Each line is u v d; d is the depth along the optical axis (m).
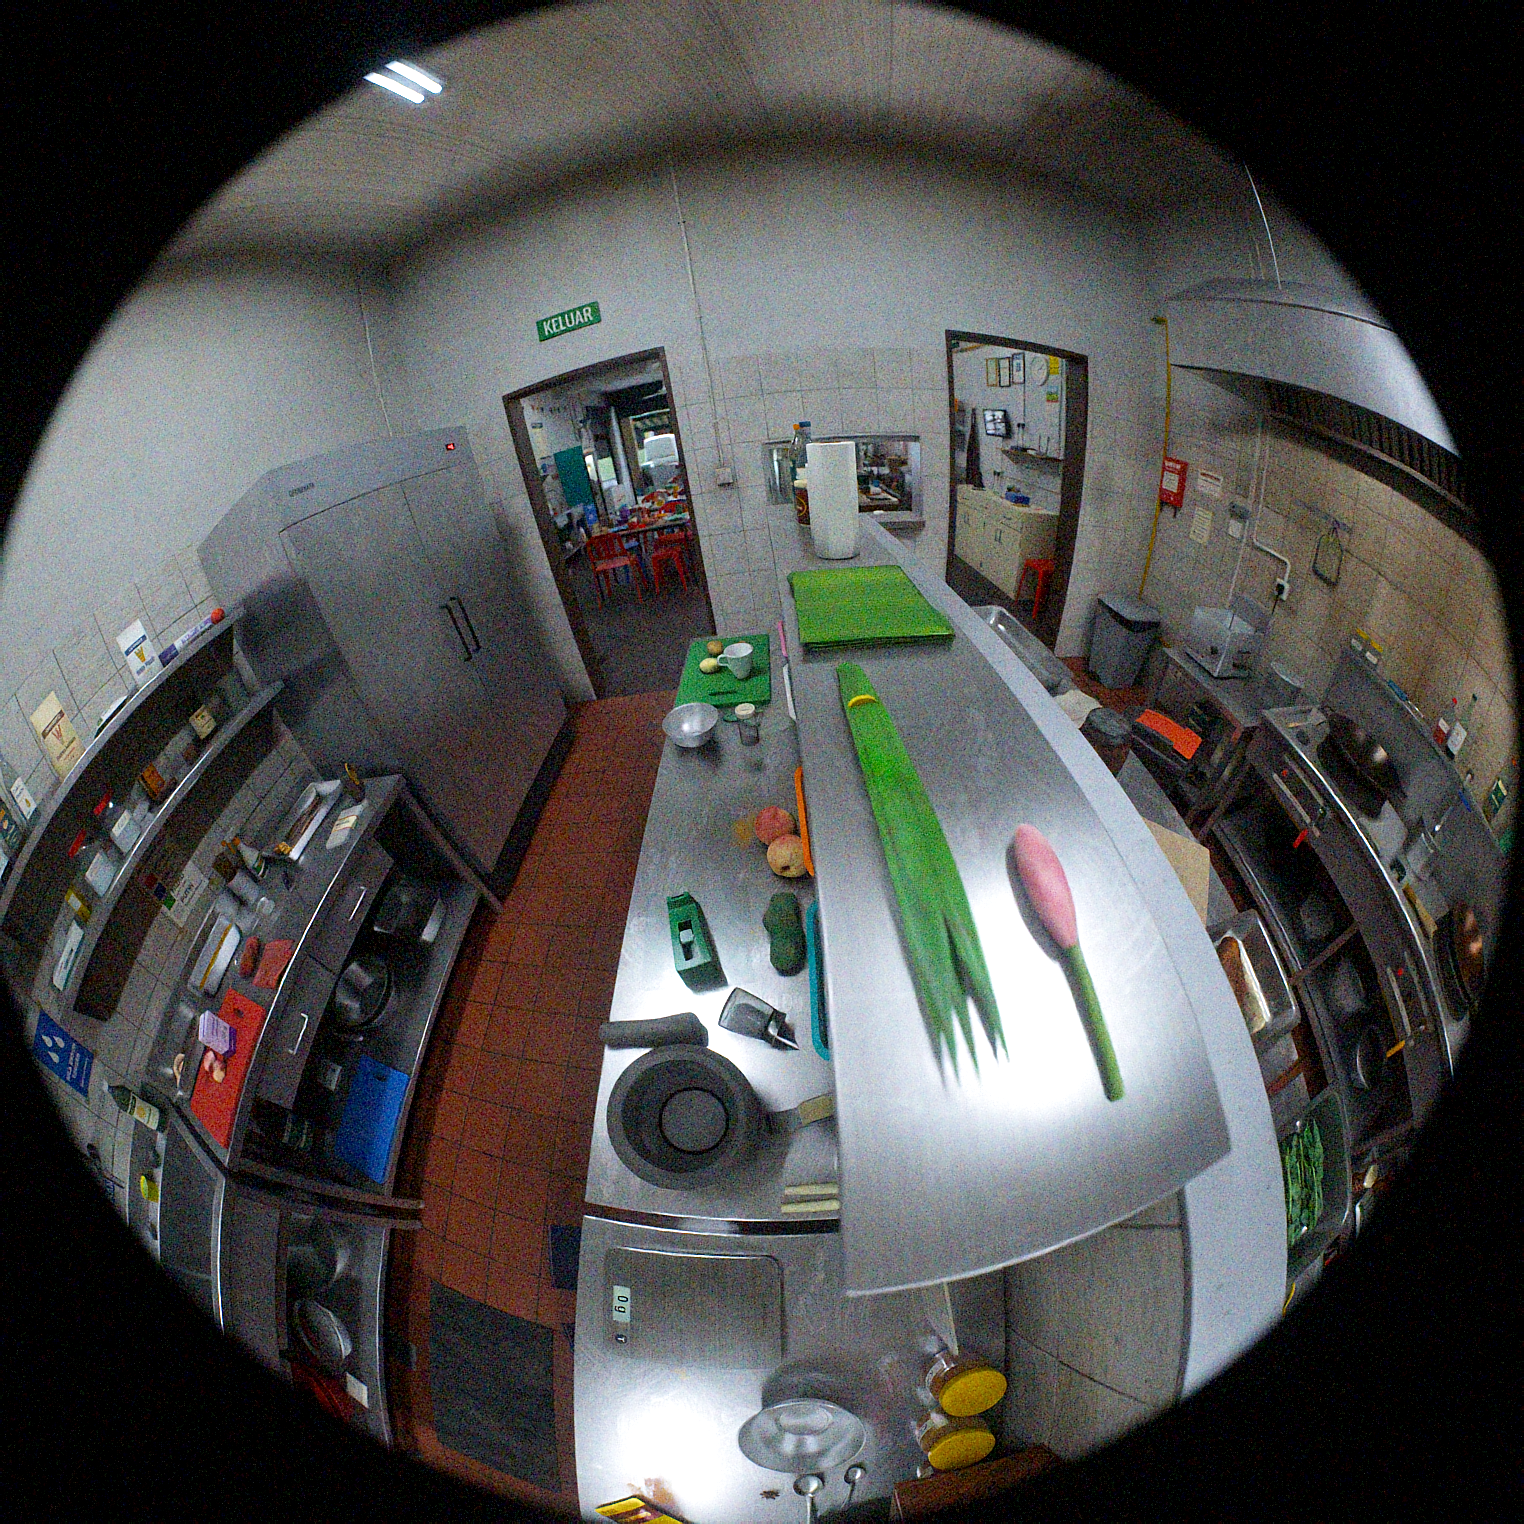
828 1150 0.474
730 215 1.185
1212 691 1.302
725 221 1.211
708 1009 0.667
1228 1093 0.138
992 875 0.275
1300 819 0.831
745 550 2.470
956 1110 0.172
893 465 6.176
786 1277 0.334
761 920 0.784
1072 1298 0.141
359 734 1.244
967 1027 0.204
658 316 1.582
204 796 0.813
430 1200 0.844
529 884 1.960
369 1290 0.384
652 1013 0.670
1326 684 0.910
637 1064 0.498
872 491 3.447
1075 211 0.781
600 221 1.155
